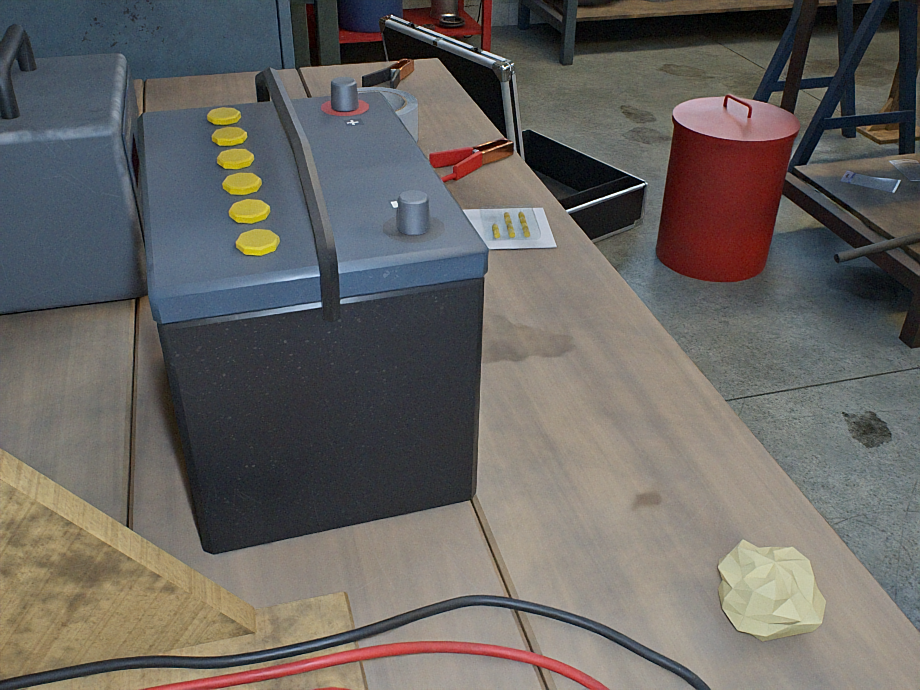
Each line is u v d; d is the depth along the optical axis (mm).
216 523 525
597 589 526
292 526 545
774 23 4882
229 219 493
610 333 750
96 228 725
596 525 568
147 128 595
